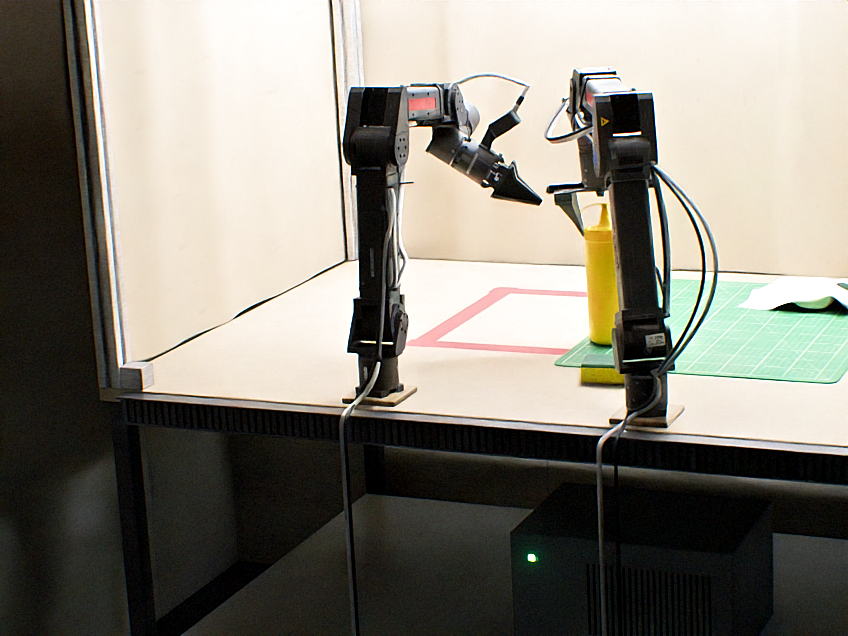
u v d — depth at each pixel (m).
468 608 3.464
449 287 3.701
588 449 2.811
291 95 3.720
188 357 3.305
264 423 3.017
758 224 3.670
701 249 2.779
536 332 3.352
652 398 2.794
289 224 3.739
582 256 3.826
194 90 3.394
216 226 3.476
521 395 2.996
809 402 2.891
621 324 2.827
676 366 3.098
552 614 3.247
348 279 3.806
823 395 2.921
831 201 3.598
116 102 3.180
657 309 2.825
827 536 3.832
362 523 3.907
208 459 4.234
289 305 3.625
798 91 3.572
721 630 3.135
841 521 3.813
